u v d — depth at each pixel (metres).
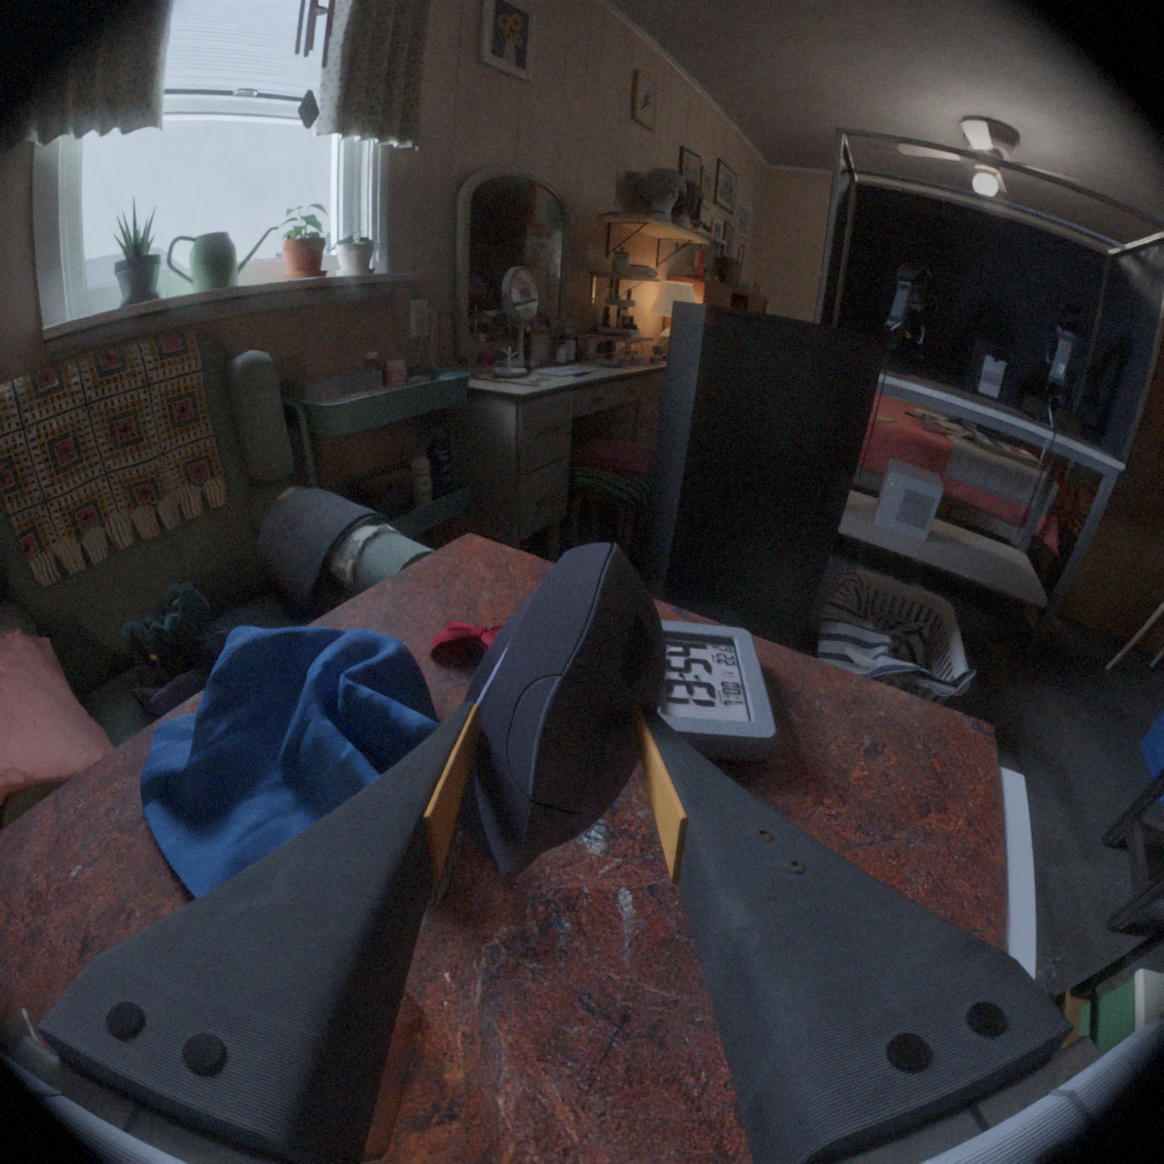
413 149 1.054
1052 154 1.329
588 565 0.142
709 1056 0.176
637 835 0.287
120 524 0.690
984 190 1.620
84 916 0.177
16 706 0.362
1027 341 1.587
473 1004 0.196
